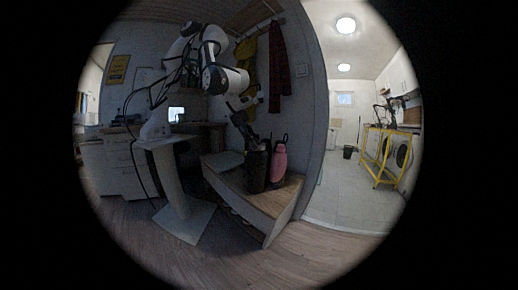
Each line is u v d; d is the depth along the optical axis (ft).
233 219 1.748
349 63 4.328
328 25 2.123
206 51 0.799
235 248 1.031
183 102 3.972
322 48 4.216
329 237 0.837
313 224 1.406
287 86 1.682
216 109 4.157
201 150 4.900
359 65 3.790
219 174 1.724
